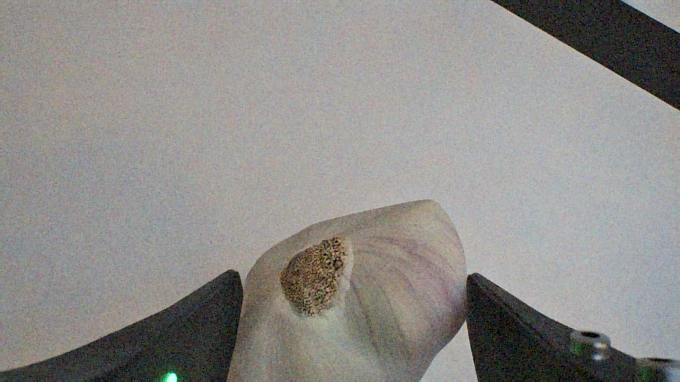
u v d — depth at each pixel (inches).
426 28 10.46
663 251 9.22
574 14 10.33
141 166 10.14
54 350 9.44
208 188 9.96
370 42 10.46
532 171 9.68
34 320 9.58
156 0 10.96
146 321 4.04
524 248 9.37
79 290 9.66
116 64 10.67
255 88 10.37
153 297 9.55
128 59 10.68
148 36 10.77
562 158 9.70
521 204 9.55
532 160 9.73
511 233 9.44
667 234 9.28
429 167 9.81
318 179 9.88
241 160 10.05
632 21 10.23
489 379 4.95
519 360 4.12
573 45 10.19
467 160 9.80
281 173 9.95
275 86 10.36
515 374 4.23
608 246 9.29
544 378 3.64
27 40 10.92
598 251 9.28
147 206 9.95
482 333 5.13
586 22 10.28
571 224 9.42
